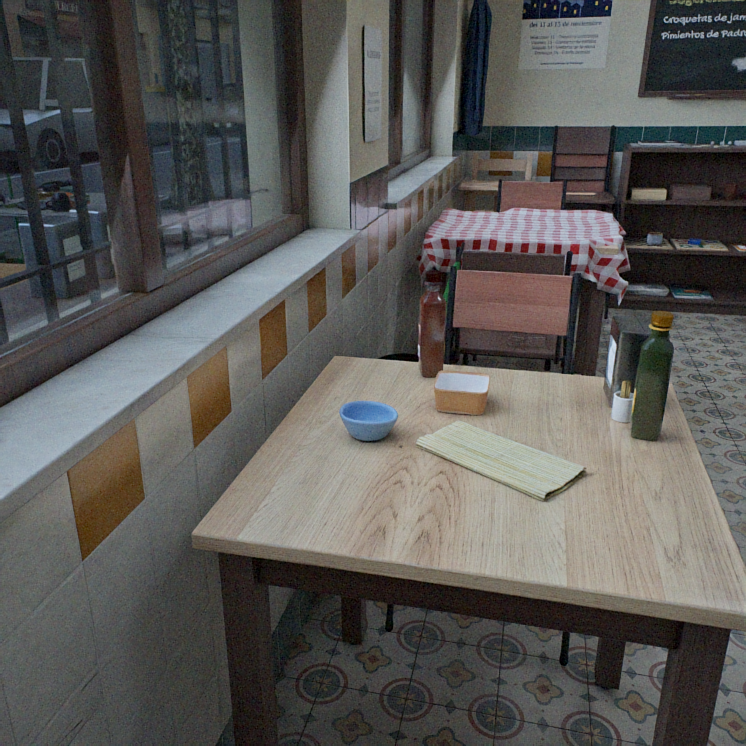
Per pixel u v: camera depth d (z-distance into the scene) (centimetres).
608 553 91.9
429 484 107.7
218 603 130.8
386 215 243.6
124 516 97.1
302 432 124.0
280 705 162.8
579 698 164.6
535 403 135.0
